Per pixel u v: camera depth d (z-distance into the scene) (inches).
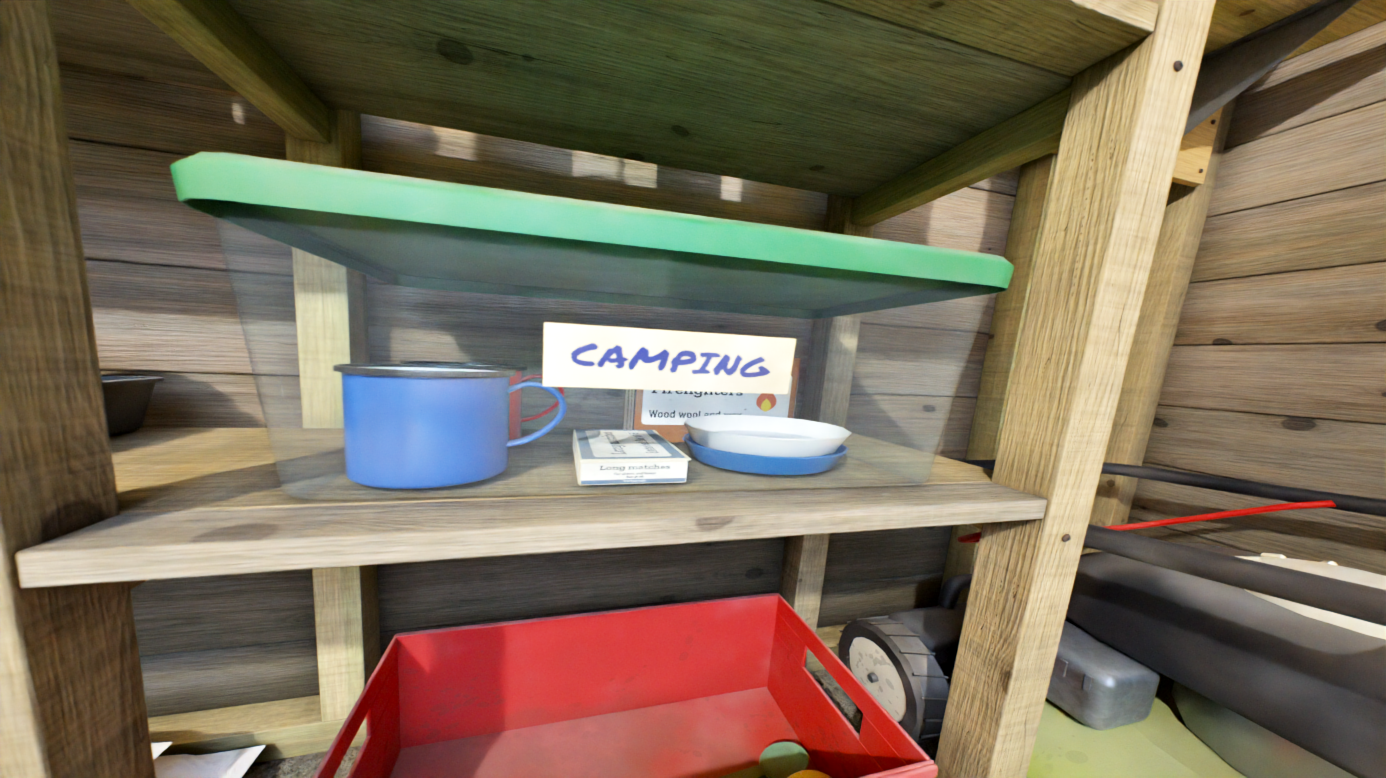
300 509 8.30
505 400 10.58
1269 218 24.16
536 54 11.52
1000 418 25.11
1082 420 11.28
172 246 15.59
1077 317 11.11
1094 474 11.77
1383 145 20.86
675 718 20.87
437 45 11.36
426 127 16.93
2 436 6.06
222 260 16.02
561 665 19.83
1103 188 10.66
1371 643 11.93
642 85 12.61
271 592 18.37
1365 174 21.31
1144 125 10.10
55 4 10.59
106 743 7.63
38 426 6.48
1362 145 21.41
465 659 18.61
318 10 10.37
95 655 7.40
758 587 24.82
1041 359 11.90
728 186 20.38
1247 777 13.56
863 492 11.32
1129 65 10.24
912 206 17.83
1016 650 12.30
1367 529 20.95
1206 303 26.41
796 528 9.63
